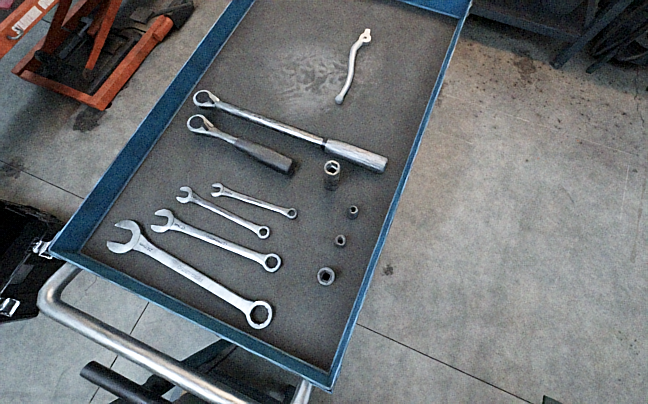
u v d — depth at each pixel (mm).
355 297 365
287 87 470
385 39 504
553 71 1495
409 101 462
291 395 955
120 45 1510
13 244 1196
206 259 380
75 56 1521
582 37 1317
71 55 1469
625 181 1296
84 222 375
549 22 1347
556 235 1216
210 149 433
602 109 1420
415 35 507
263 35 506
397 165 425
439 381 1041
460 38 1567
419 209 1252
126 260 380
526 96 1444
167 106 433
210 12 1625
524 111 1416
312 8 527
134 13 1274
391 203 406
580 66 1506
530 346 1079
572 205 1259
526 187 1286
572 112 1414
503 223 1232
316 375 319
